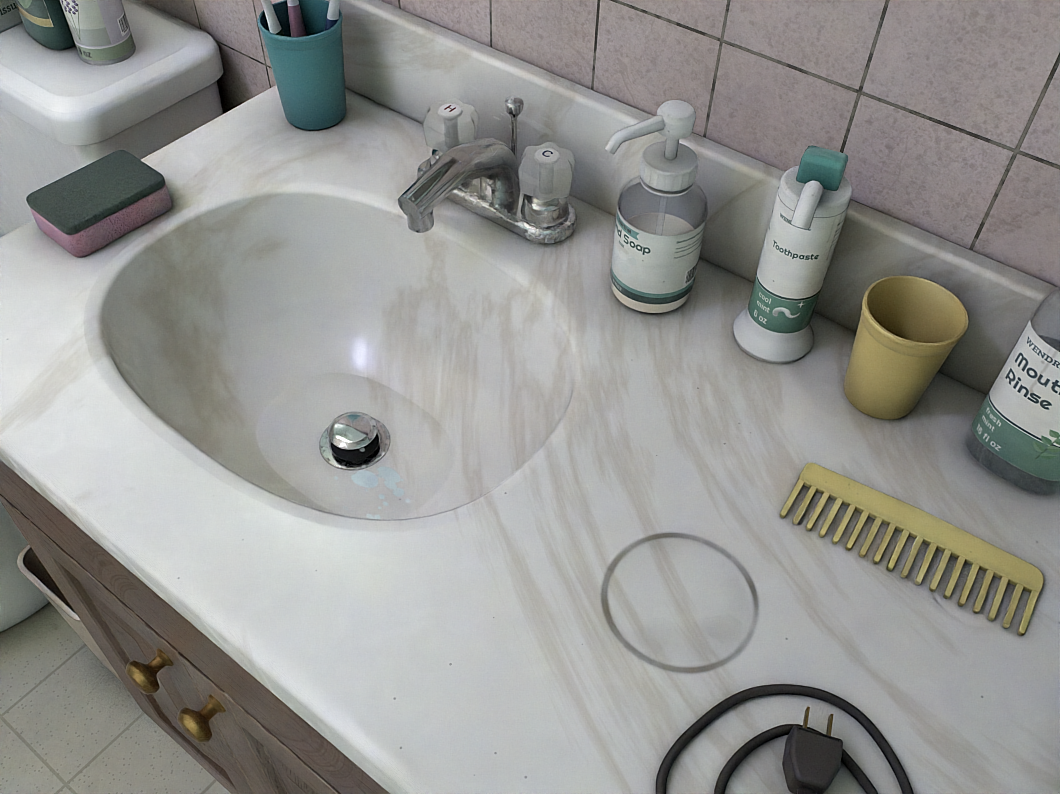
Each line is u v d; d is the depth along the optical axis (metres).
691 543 0.619
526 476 0.652
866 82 0.650
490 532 0.621
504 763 0.524
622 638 0.574
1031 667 0.567
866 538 0.620
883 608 0.591
